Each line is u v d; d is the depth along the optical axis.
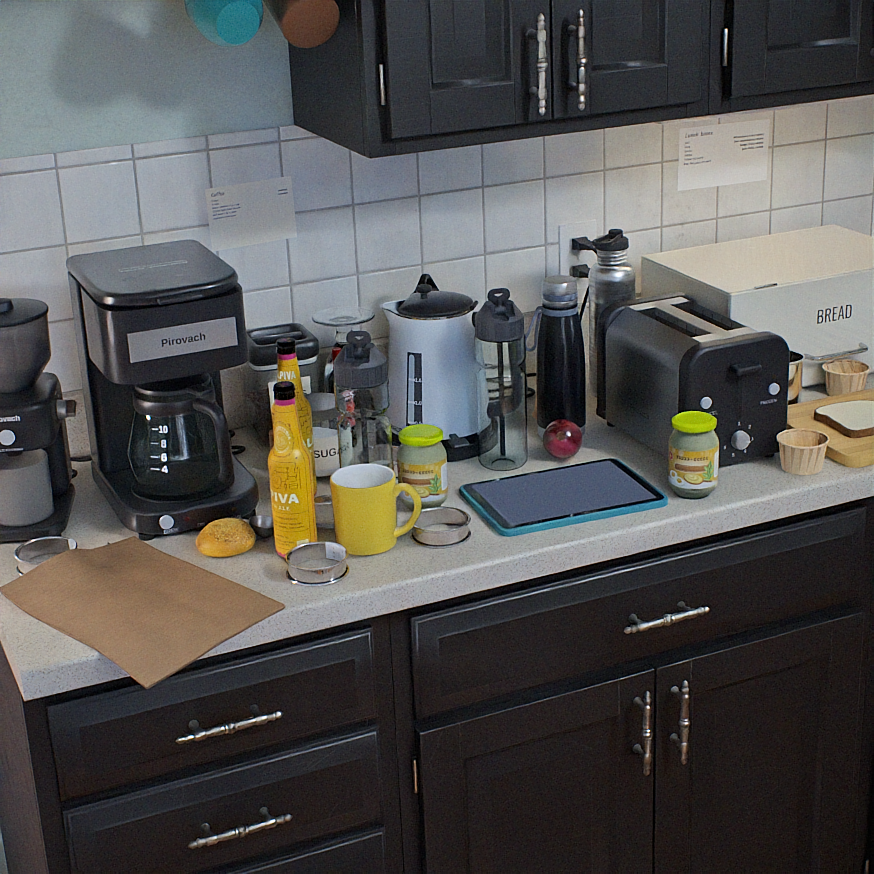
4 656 1.915
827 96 2.367
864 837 2.488
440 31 2.068
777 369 2.205
